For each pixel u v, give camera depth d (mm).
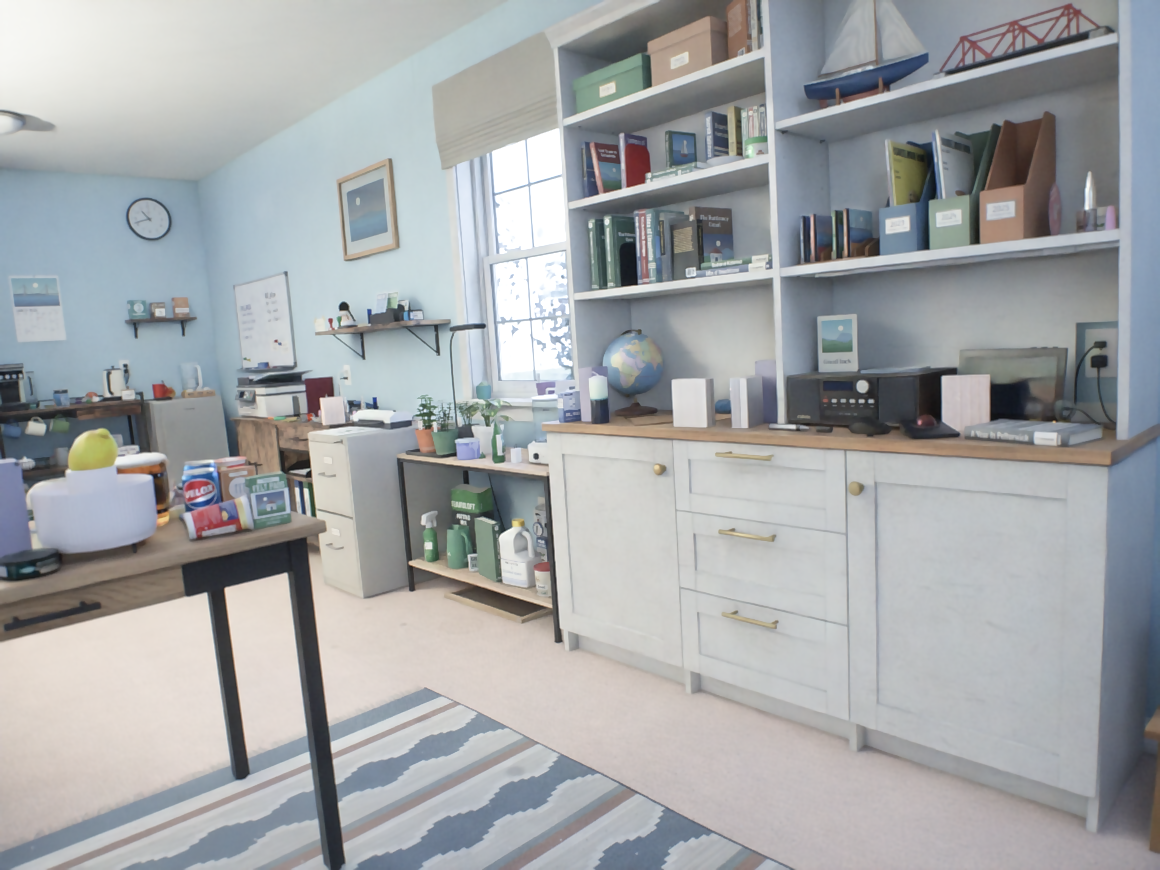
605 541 2522
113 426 5603
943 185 1800
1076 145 1794
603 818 1761
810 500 1963
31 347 5232
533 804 1832
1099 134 1757
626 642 2503
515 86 3118
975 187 1777
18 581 1219
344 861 1636
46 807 1927
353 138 4168
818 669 2010
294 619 1564
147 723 2371
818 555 1967
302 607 1550
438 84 3482
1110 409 1818
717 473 2163
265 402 4361
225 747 2198
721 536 2171
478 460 3127
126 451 5360
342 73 3856
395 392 4192
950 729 1766
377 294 3987
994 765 1703
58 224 5300
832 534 1922
